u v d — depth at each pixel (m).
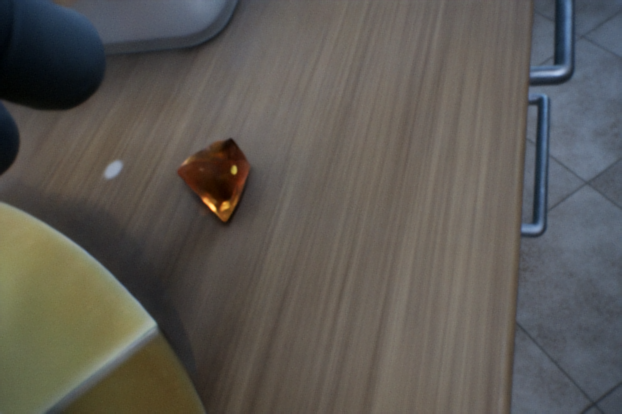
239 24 0.234
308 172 0.176
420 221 0.154
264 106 0.200
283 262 0.159
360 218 0.160
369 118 0.181
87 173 0.206
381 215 0.158
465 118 0.170
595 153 1.169
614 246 1.044
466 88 0.177
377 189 0.164
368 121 0.181
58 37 0.058
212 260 0.166
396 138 0.173
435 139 0.169
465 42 0.189
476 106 0.171
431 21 0.200
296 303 0.150
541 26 1.427
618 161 1.143
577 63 1.323
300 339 0.143
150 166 0.198
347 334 0.141
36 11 0.056
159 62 0.235
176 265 0.169
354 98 0.189
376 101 0.185
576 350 0.958
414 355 0.133
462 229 0.148
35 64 0.057
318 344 0.141
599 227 1.074
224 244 0.168
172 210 0.183
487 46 0.185
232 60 0.221
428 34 0.197
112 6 0.275
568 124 1.231
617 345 0.944
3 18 0.052
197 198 0.183
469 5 0.199
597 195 1.113
